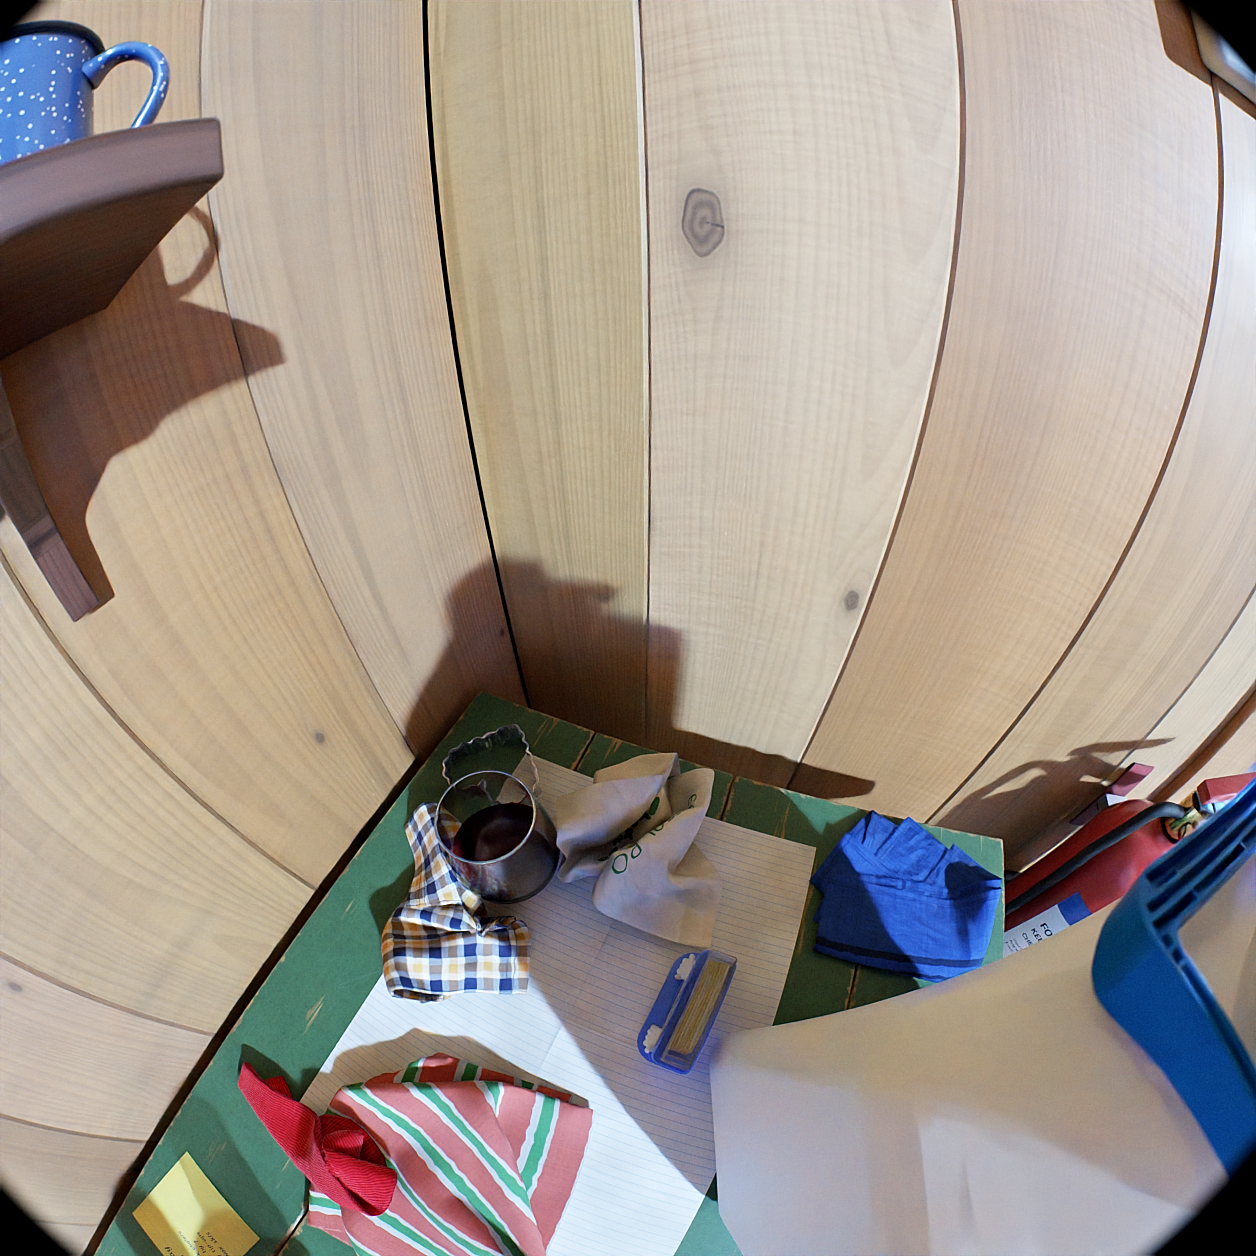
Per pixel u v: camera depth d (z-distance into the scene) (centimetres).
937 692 39.7
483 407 41.2
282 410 24.9
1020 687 34.9
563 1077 23.6
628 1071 24.0
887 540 33.8
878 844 35.6
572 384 36.5
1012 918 39.5
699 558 42.4
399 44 17.0
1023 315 19.3
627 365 33.7
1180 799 28.1
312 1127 16.7
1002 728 38.4
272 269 20.1
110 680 17.4
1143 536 21.9
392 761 43.9
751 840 38.2
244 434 22.9
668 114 20.2
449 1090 20.8
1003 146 12.9
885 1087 6.1
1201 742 25.3
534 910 34.1
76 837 14.5
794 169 20.2
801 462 33.0
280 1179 12.8
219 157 5.9
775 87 16.6
